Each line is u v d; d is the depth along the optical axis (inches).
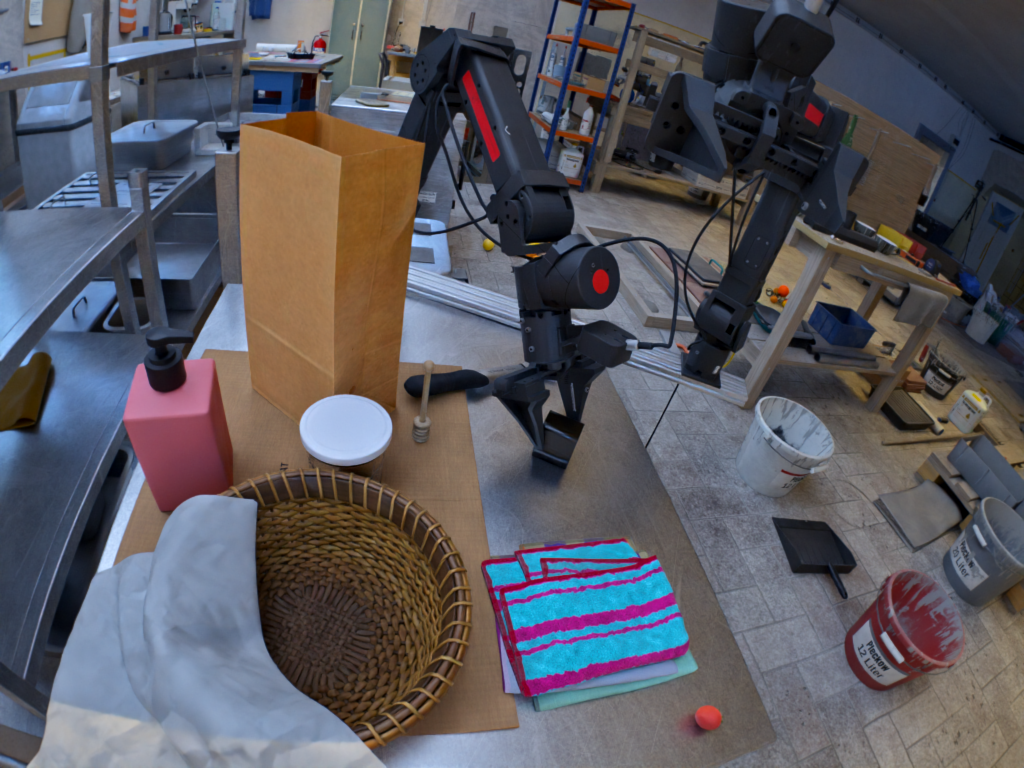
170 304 53.99
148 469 14.64
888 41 214.47
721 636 17.62
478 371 26.56
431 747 12.57
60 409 28.10
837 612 47.14
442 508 19.81
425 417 21.94
